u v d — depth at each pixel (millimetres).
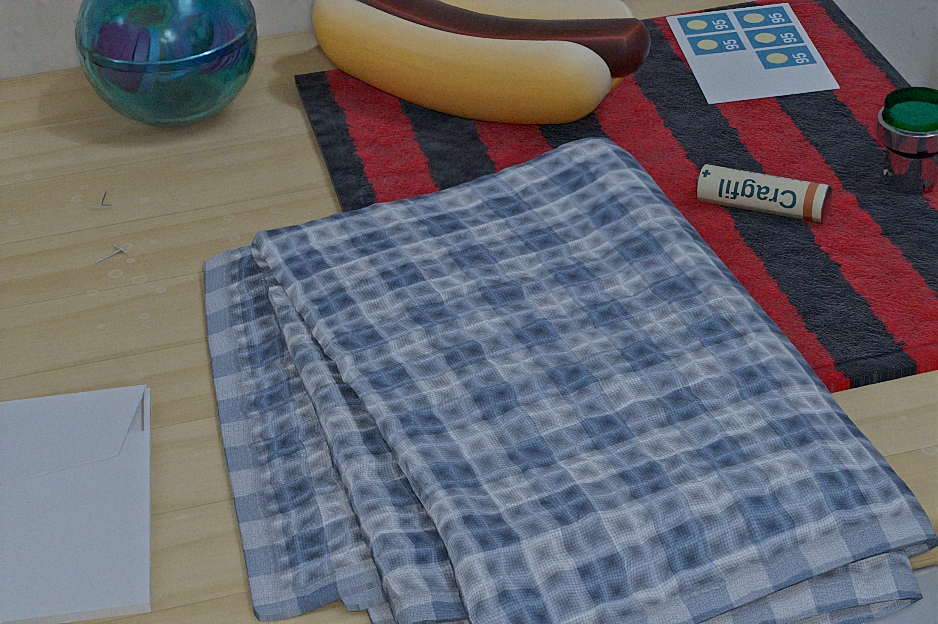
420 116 844
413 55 818
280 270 721
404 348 673
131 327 739
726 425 637
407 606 592
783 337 676
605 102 845
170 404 699
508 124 834
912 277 729
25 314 749
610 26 794
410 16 835
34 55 906
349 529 627
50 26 900
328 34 833
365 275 712
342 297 703
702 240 718
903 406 675
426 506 611
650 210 725
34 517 648
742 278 735
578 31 800
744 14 901
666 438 634
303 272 718
